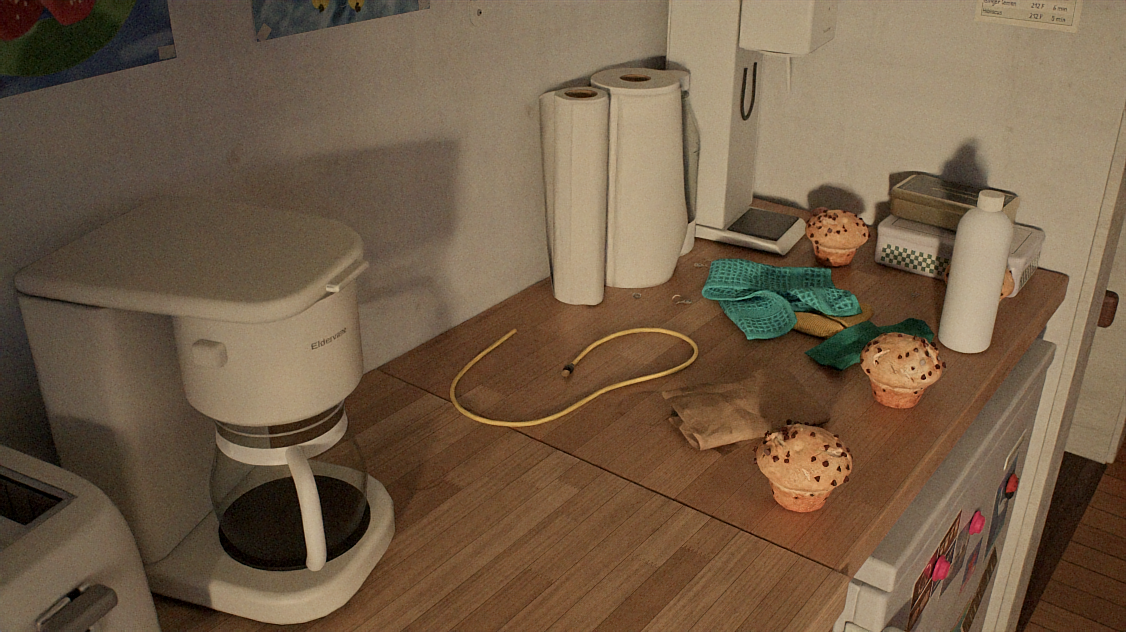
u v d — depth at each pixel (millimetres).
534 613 874
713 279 1417
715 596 892
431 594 894
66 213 883
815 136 1676
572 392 1198
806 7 1381
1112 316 1626
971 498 1254
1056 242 1497
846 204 1685
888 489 1030
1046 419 1599
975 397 1188
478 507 1004
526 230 1415
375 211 1178
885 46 1553
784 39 1413
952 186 1517
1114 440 2619
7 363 876
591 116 1285
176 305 731
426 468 1062
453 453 1086
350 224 1153
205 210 882
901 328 1338
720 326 1346
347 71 1088
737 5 1428
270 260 787
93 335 762
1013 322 1356
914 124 1568
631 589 900
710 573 918
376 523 914
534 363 1259
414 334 1290
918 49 1523
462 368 1248
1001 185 1518
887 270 1504
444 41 1190
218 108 975
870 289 1446
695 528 975
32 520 729
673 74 1396
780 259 1539
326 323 780
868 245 1587
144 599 723
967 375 1232
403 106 1167
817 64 1630
